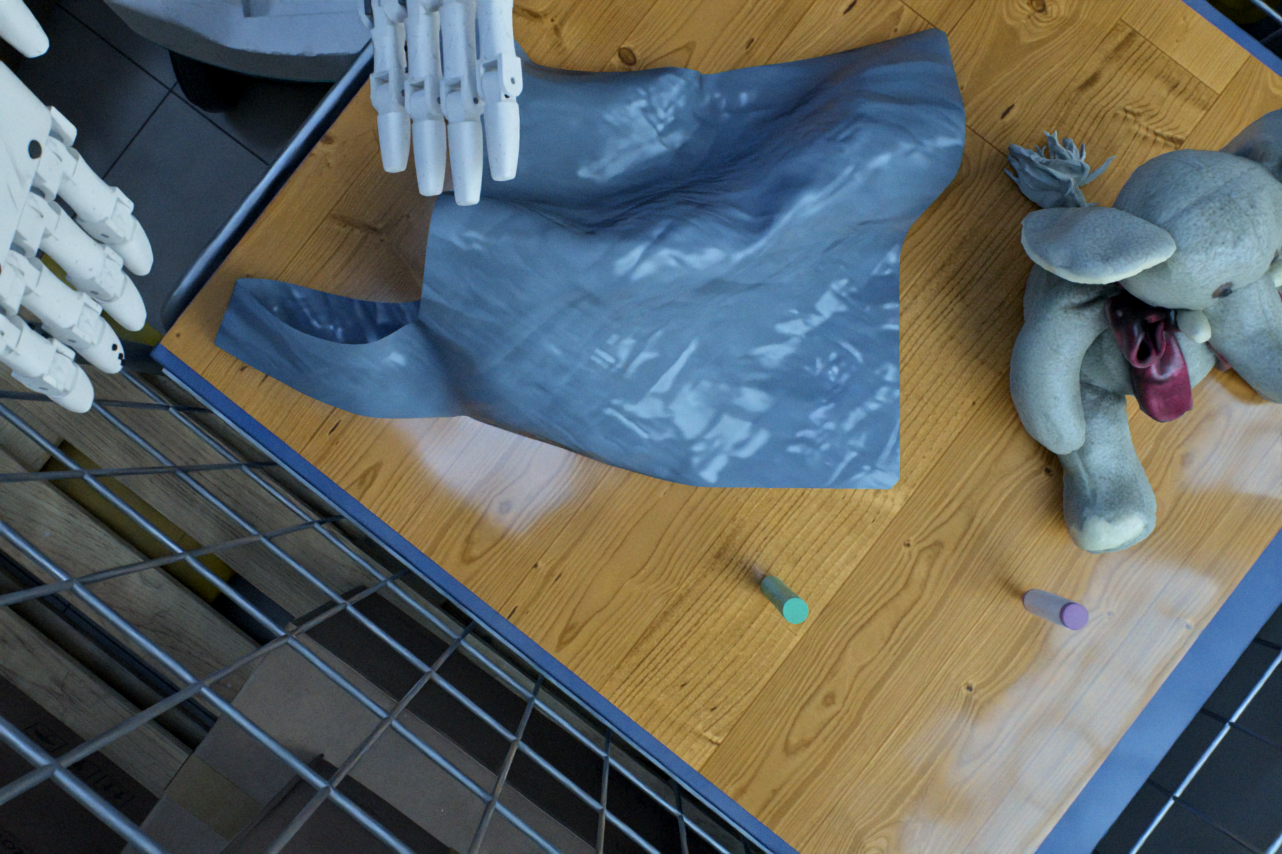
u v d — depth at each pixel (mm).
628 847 1308
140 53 1757
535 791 1269
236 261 843
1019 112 846
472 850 514
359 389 805
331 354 787
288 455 839
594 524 836
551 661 834
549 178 798
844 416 833
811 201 755
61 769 352
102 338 428
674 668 833
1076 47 847
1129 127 845
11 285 369
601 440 807
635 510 836
